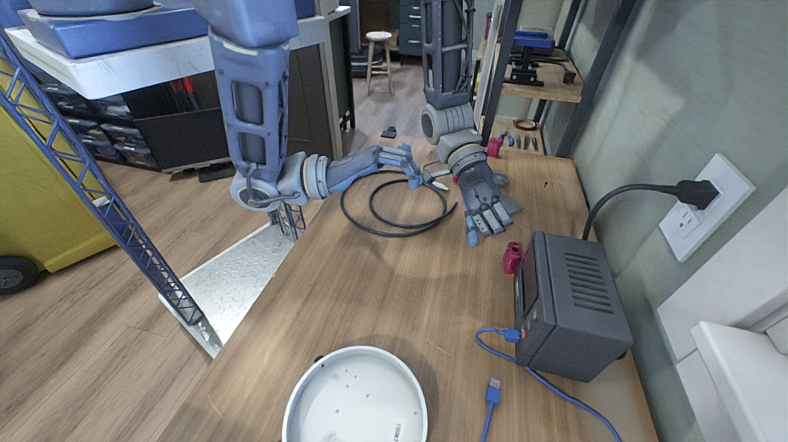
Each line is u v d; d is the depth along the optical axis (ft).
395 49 13.349
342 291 1.616
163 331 4.335
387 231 1.955
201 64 1.670
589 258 1.324
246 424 1.168
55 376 3.872
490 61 5.117
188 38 1.635
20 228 4.499
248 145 1.258
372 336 1.436
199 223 5.976
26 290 4.795
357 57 11.772
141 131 6.089
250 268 4.429
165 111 6.802
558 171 2.502
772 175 0.976
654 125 1.654
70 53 1.319
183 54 1.586
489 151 2.638
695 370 1.055
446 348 1.399
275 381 1.283
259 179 1.374
